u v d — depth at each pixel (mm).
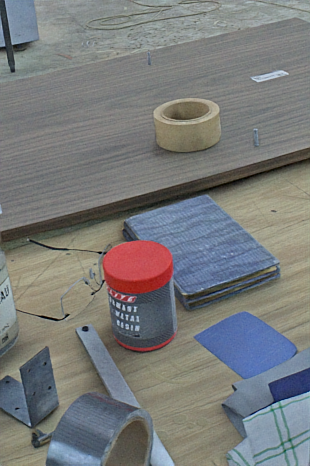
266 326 751
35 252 973
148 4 5031
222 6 4714
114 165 1112
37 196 1051
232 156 1082
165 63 1530
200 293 810
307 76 1343
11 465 627
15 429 670
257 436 594
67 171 1115
